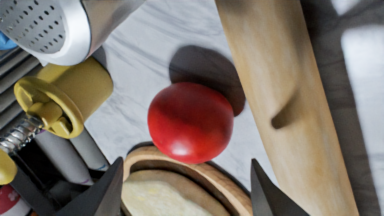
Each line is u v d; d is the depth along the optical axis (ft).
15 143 1.053
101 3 0.604
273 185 0.679
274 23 0.661
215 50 0.930
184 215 1.292
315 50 0.805
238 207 1.267
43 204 6.107
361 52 0.763
